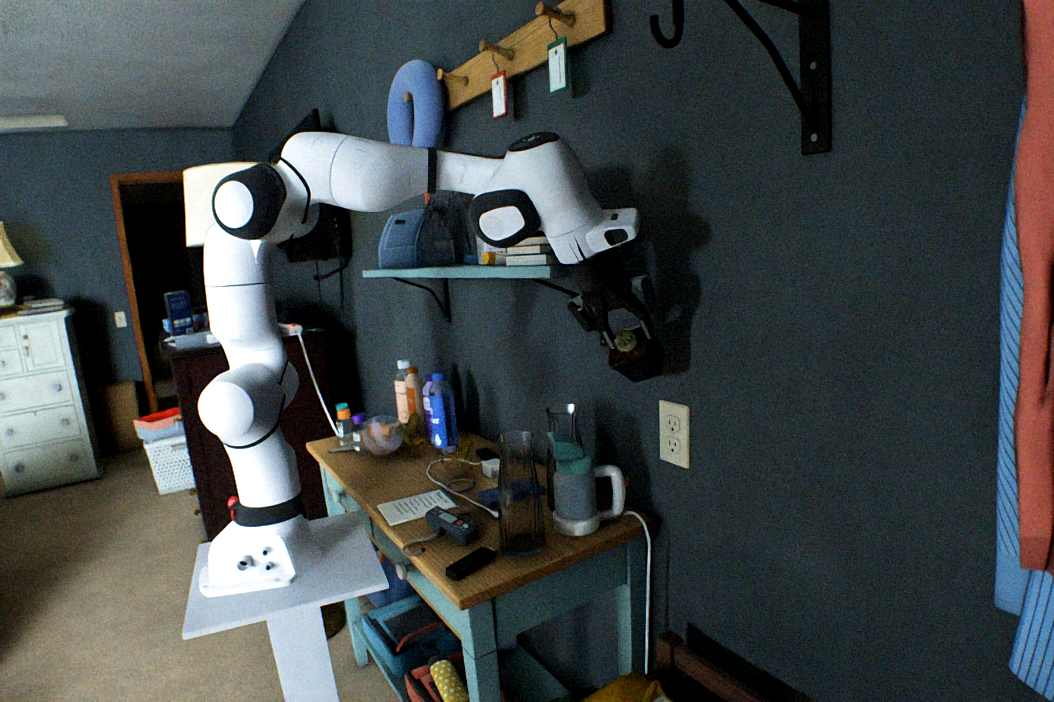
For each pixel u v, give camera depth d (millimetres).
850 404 756
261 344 1003
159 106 3773
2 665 1836
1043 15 354
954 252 617
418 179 912
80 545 2763
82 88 3167
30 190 3923
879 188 675
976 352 616
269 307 982
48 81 2950
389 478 1388
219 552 1004
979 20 545
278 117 3181
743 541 949
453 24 1434
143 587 2361
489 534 1081
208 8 2407
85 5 2169
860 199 697
